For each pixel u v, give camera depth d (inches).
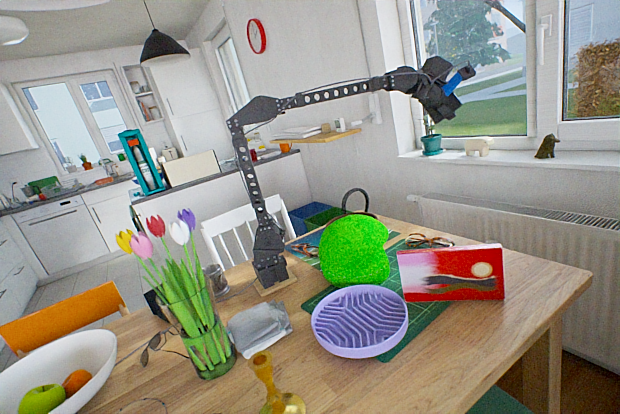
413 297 30.12
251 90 118.61
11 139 126.70
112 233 142.00
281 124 108.74
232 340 30.45
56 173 146.08
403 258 28.87
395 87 33.41
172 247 89.63
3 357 89.19
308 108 90.76
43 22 104.26
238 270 45.04
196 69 147.77
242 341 29.14
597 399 44.57
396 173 70.86
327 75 77.95
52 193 142.18
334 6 67.21
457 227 56.36
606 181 39.86
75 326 44.51
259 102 31.79
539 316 25.47
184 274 24.98
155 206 85.55
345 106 76.74
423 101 35.13
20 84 137.65
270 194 102.20
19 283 114.24
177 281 26.57
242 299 37.70
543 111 46.59
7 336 40.68
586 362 49.93
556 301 26.53
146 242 21.89
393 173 71.67
